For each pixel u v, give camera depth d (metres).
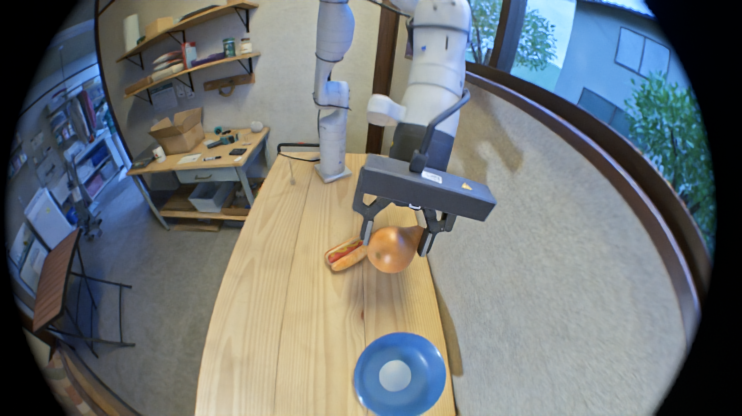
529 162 0.208
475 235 0.337
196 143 1.120
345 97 0.548
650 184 0.060
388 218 0.639
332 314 0.422
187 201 1.422
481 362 0.257
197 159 1.009
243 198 1.531
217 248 1.402
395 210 0.667
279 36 0.881
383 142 1.321
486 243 0.303
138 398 0.441
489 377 0.226
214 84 1.016
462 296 0.359
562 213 0.158
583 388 0.072
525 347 0.178
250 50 0.842
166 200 1.711
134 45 0.500
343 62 1.045
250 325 0.378
